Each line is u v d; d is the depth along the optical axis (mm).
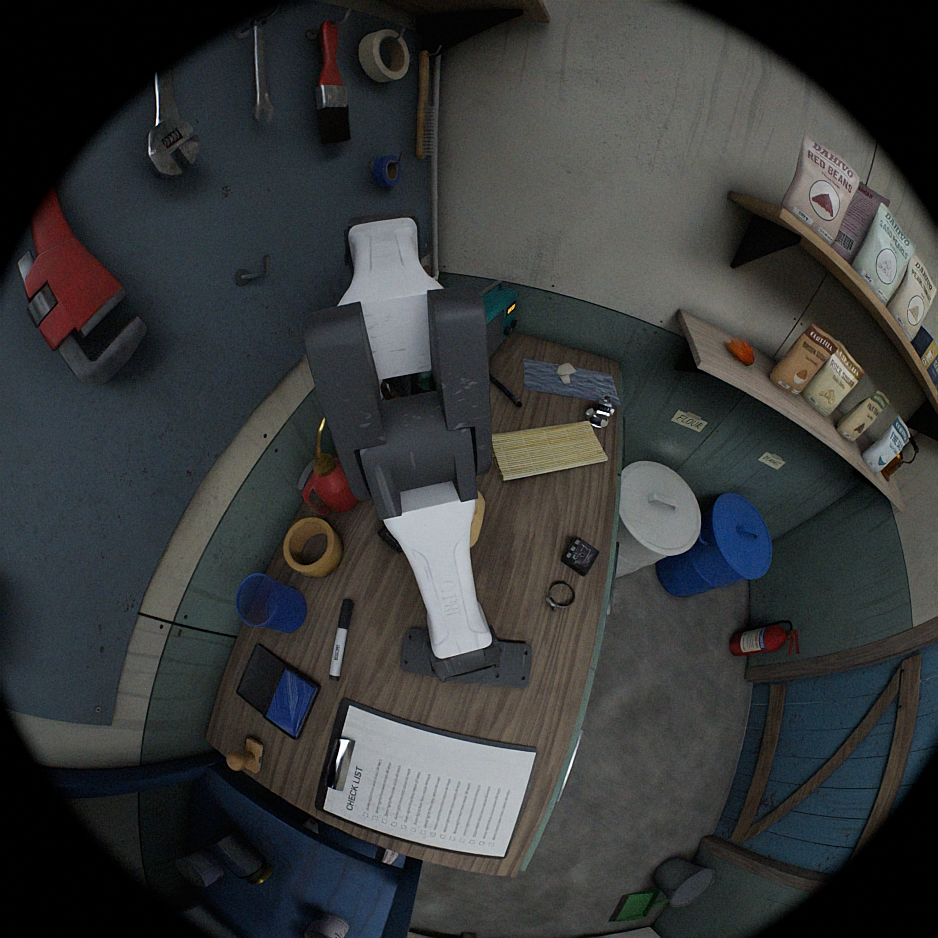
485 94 295
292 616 430
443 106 332
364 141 265
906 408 322
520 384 739
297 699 354
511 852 253
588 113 291
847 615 586
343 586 470
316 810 263
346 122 183
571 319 778
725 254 445
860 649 445
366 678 398
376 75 148
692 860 504
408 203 468
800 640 809
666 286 590
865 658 400
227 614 377
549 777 331
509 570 504
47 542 75
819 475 782
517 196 521
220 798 216
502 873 227
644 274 589
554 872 606
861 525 631
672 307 629
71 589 100
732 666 1110
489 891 545
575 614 470
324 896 144
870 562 537
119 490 167
